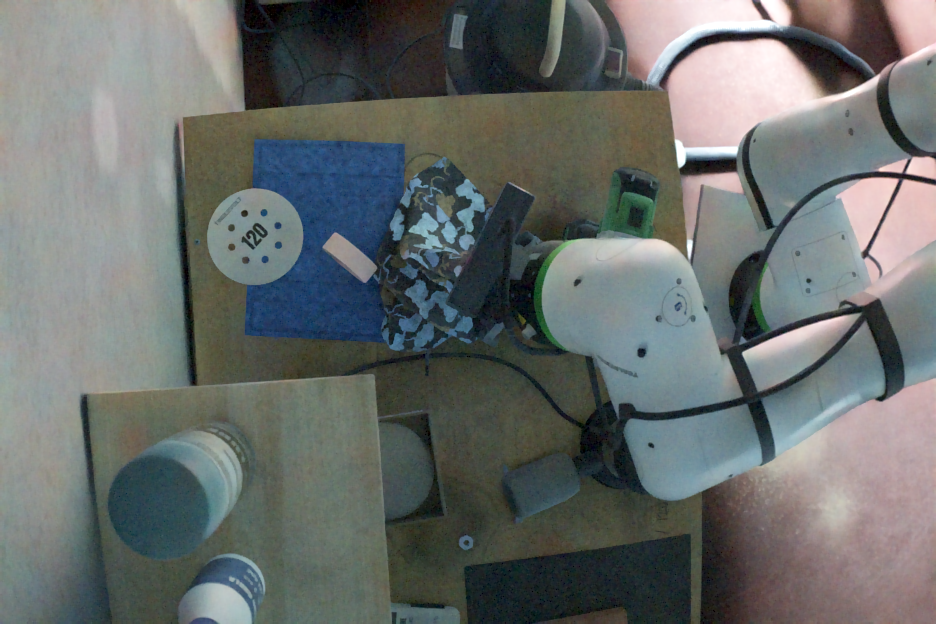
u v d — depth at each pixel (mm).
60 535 607
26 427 565
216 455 557
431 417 1115
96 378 742
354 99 2027
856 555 1996
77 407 682
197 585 599
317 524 692
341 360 1153
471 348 1153
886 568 1994
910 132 743
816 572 1995
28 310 587
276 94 2028
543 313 769
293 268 1151
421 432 1146
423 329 1119
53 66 656
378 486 693
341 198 1154
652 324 665
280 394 695
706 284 1255
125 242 874
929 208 2019
